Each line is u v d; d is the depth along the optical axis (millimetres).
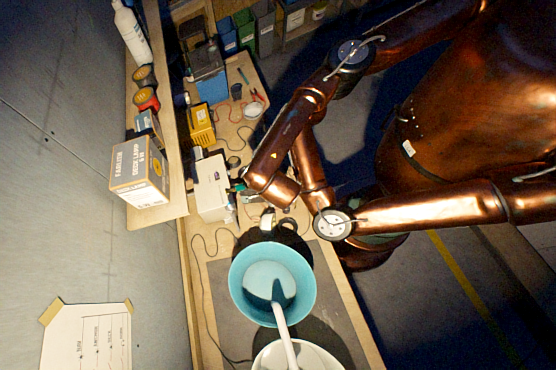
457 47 430
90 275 396
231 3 2255
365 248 1104
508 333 1142
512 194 354
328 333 693
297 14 2209
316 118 602
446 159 477
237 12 2288
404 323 1291
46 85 412
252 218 922
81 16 615
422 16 451
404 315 1303
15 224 290
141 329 506
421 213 443
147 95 641
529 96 340
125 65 862
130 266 529
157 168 492
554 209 330
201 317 845
